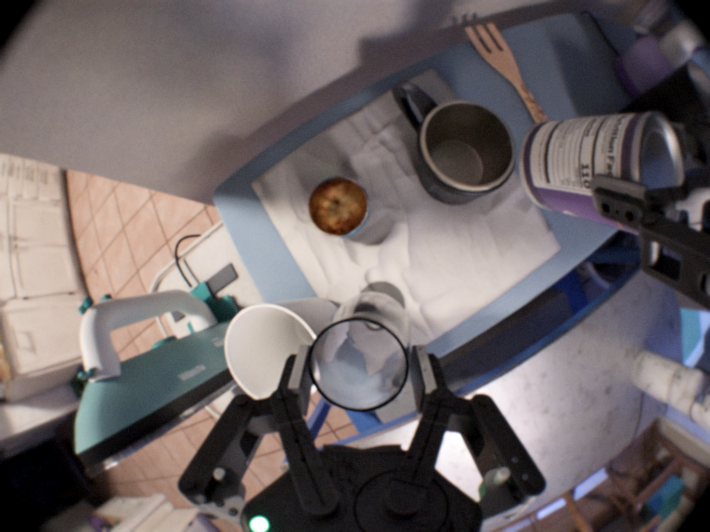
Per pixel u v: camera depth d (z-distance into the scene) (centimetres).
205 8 17.2
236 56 25.7
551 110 32.0
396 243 35.4
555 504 111.9
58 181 146.1
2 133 9.6
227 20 20.1
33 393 95.6
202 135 35.0
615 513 101.2
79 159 21.9
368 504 7.6
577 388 47.1
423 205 34.9
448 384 91.0
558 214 32.5
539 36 31.4
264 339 29.8
